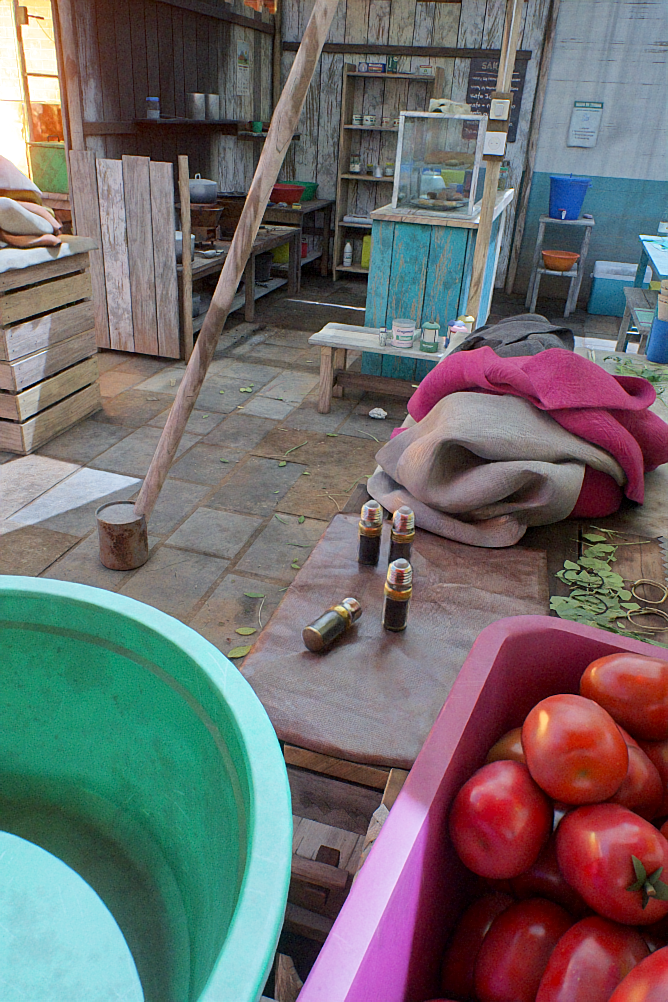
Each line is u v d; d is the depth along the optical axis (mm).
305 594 868
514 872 366
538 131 5712
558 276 6180
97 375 3430
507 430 984
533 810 371
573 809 372
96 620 382
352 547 968
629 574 948
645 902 322
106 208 3872
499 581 914
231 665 344
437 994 410
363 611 844
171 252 3873
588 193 5855
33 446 3057
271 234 5275
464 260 3527
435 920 390
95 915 354
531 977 345
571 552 989
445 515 998
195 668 344
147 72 4360
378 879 328
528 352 1587
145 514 2308
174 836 363
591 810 361
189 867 348
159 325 4077
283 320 5146
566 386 1048
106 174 3793
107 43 3948
